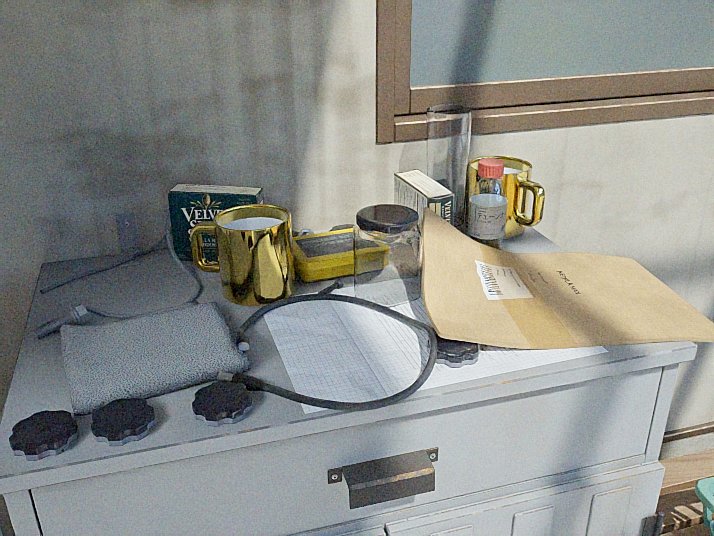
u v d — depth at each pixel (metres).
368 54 0.883
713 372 1.317
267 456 0.598
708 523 0.991
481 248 0.837
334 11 0.849
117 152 0.845
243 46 0.836
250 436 0.570
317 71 0.874
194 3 0.802
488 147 0.986
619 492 0.724
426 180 0.858
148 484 0.575
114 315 0.733
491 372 0.637
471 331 0.670
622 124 1.033
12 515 0.551
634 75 1.038
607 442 0.714
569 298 0.755
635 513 0.753
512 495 0.702
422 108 0.964
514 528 0.701
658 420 0.723
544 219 1.064
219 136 0.872
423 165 0.969
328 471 0.622
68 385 0.625
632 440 0.724
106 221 0.876
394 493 0.621
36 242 0.862
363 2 0.855
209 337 0.673
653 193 1.102
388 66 0.893
